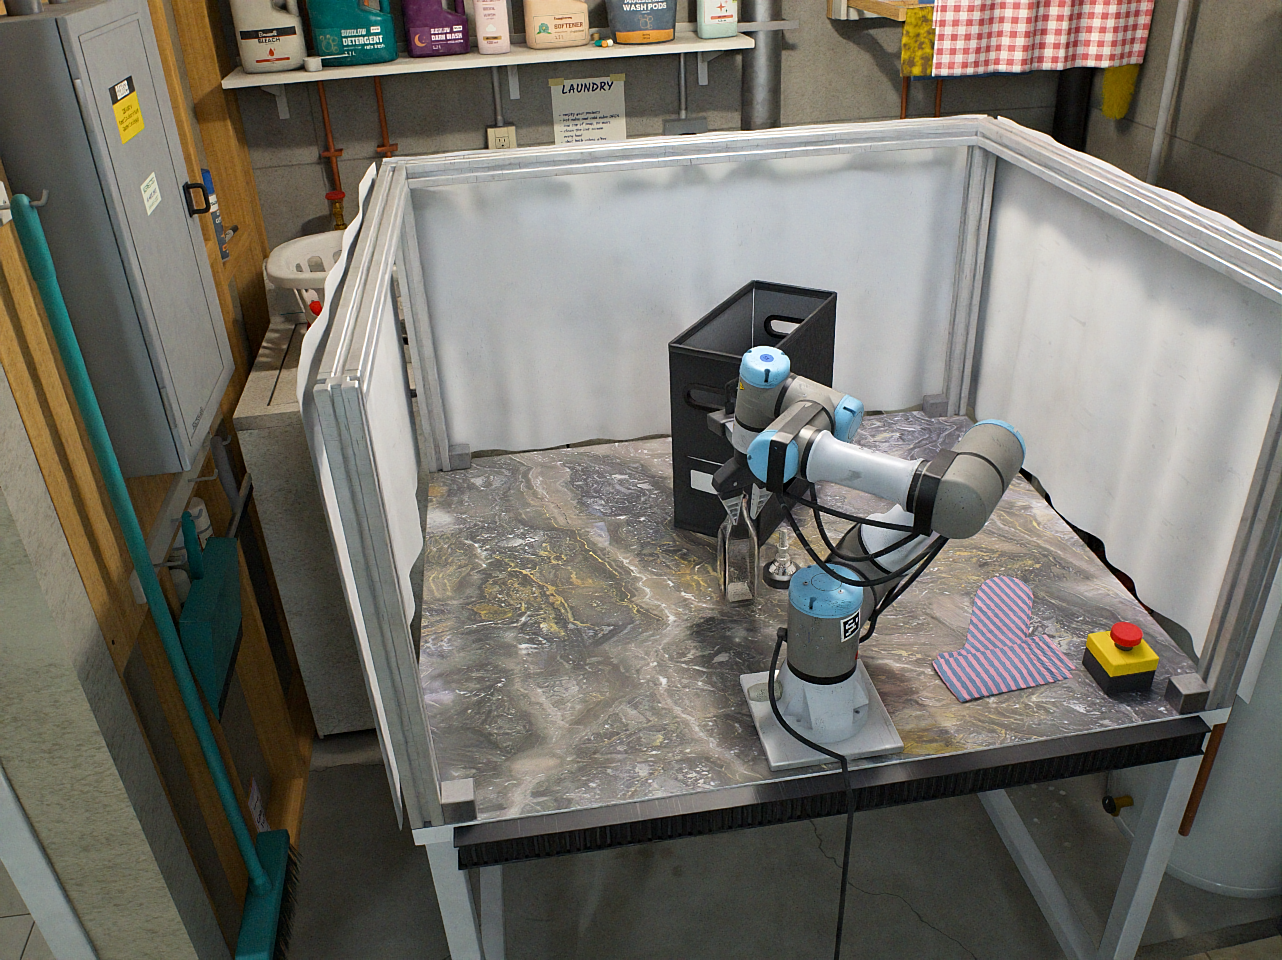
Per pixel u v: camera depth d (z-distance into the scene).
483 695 1.443
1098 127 2.879
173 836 1.524
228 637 1.778
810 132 1.780
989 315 1.980
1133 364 1.539
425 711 1.191
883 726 1.339
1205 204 2.478
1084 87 2.815
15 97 1.183
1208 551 1.420
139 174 1.362
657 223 1.877
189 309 1.528
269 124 2.611
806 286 1.978
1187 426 1.404
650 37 2.428
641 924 2.103
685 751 1.335
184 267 1.525
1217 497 1.383
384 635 1.105
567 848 1.256
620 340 1.972
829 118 2.833
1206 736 1.388
